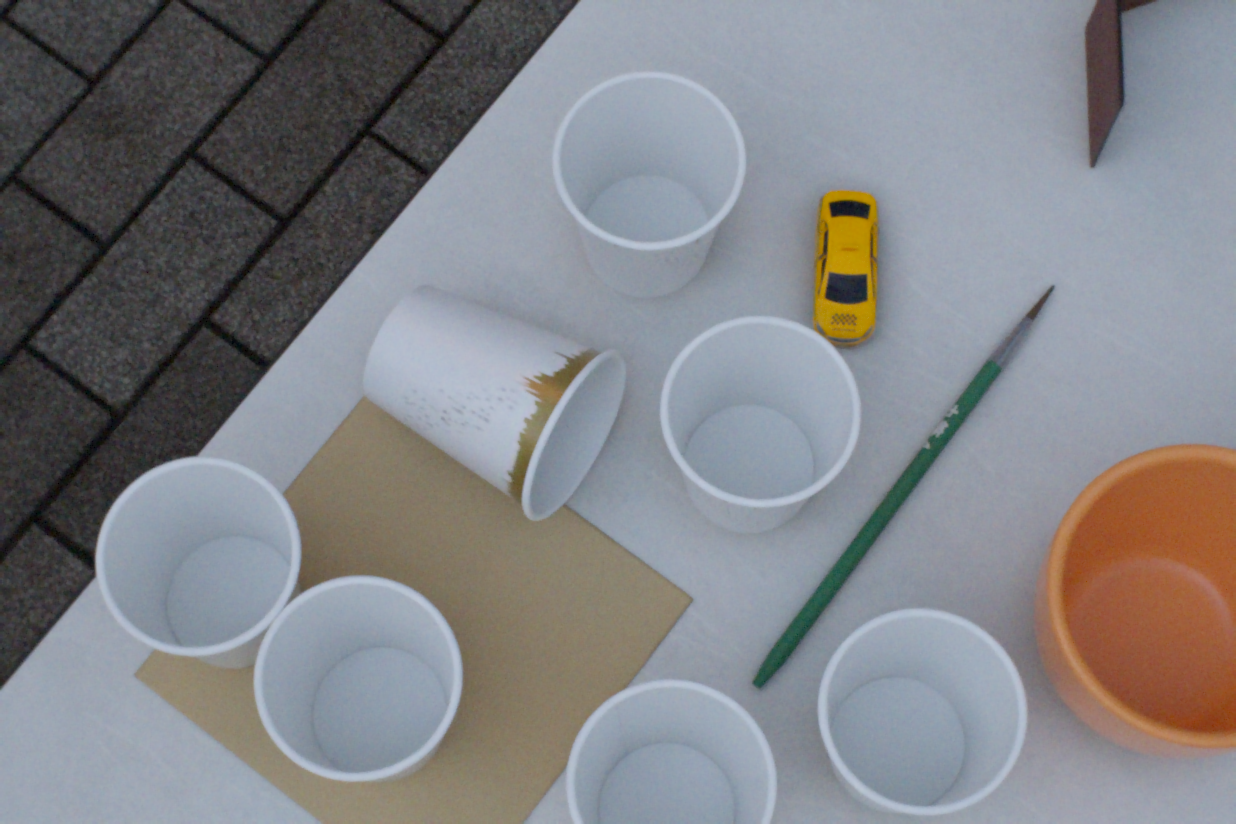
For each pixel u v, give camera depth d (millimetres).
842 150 1020
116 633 957
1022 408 985
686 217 1003
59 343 1736
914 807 844
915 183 1016
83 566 1684
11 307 1745
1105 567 953
